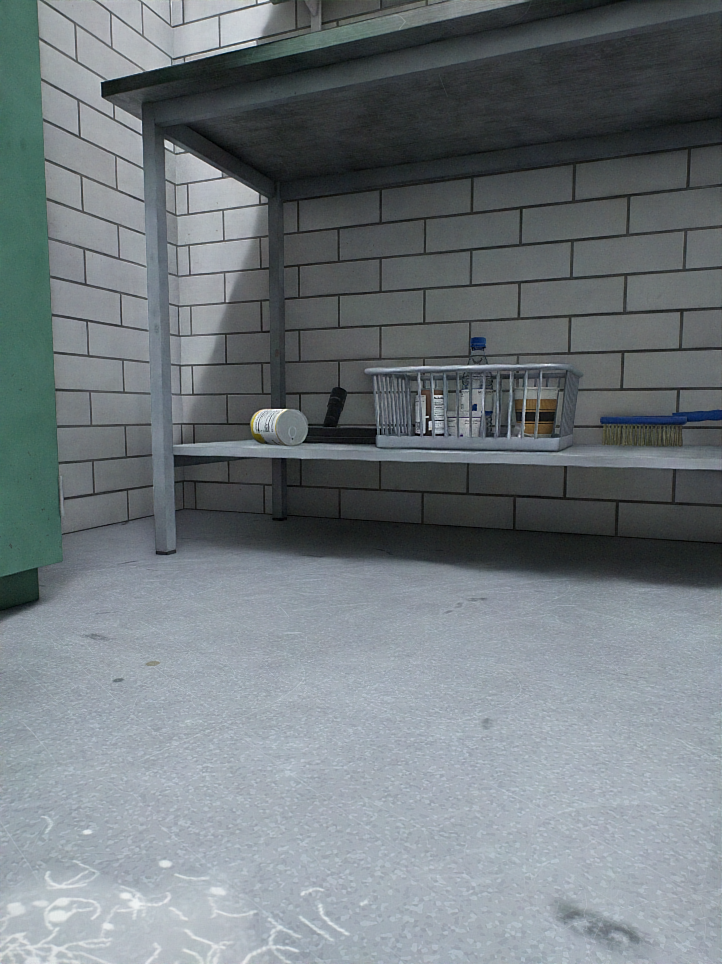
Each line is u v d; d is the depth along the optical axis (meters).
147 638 0.860
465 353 1.656
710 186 1.427
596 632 0.884
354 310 1.756
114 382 1.728
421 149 1.503
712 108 1.300
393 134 1.422
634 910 0.390
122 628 0.900
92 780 0.528
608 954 0.358
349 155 1.538
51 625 0.913
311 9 1.689
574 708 0.657
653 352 1.498
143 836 0.458
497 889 0.407
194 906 0.393
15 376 0.928
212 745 0.584
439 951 0.360
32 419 0.957
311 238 1.782
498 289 1.612
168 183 1.892
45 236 0.966
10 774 0.537
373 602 1.024
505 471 1.646
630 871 0.423
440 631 0.888
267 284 1.844
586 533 1.588
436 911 0.389
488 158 1.515
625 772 0.540
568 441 1.276
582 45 1.078
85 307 1.629
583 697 0.682
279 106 1.292
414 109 1.305
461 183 1.622
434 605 1.008
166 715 0.641
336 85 1.133
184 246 1.933
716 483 1.474
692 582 1.145
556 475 1.601
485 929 0.376
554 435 1.389
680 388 1.484
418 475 1.731
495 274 1.611
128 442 1.783
